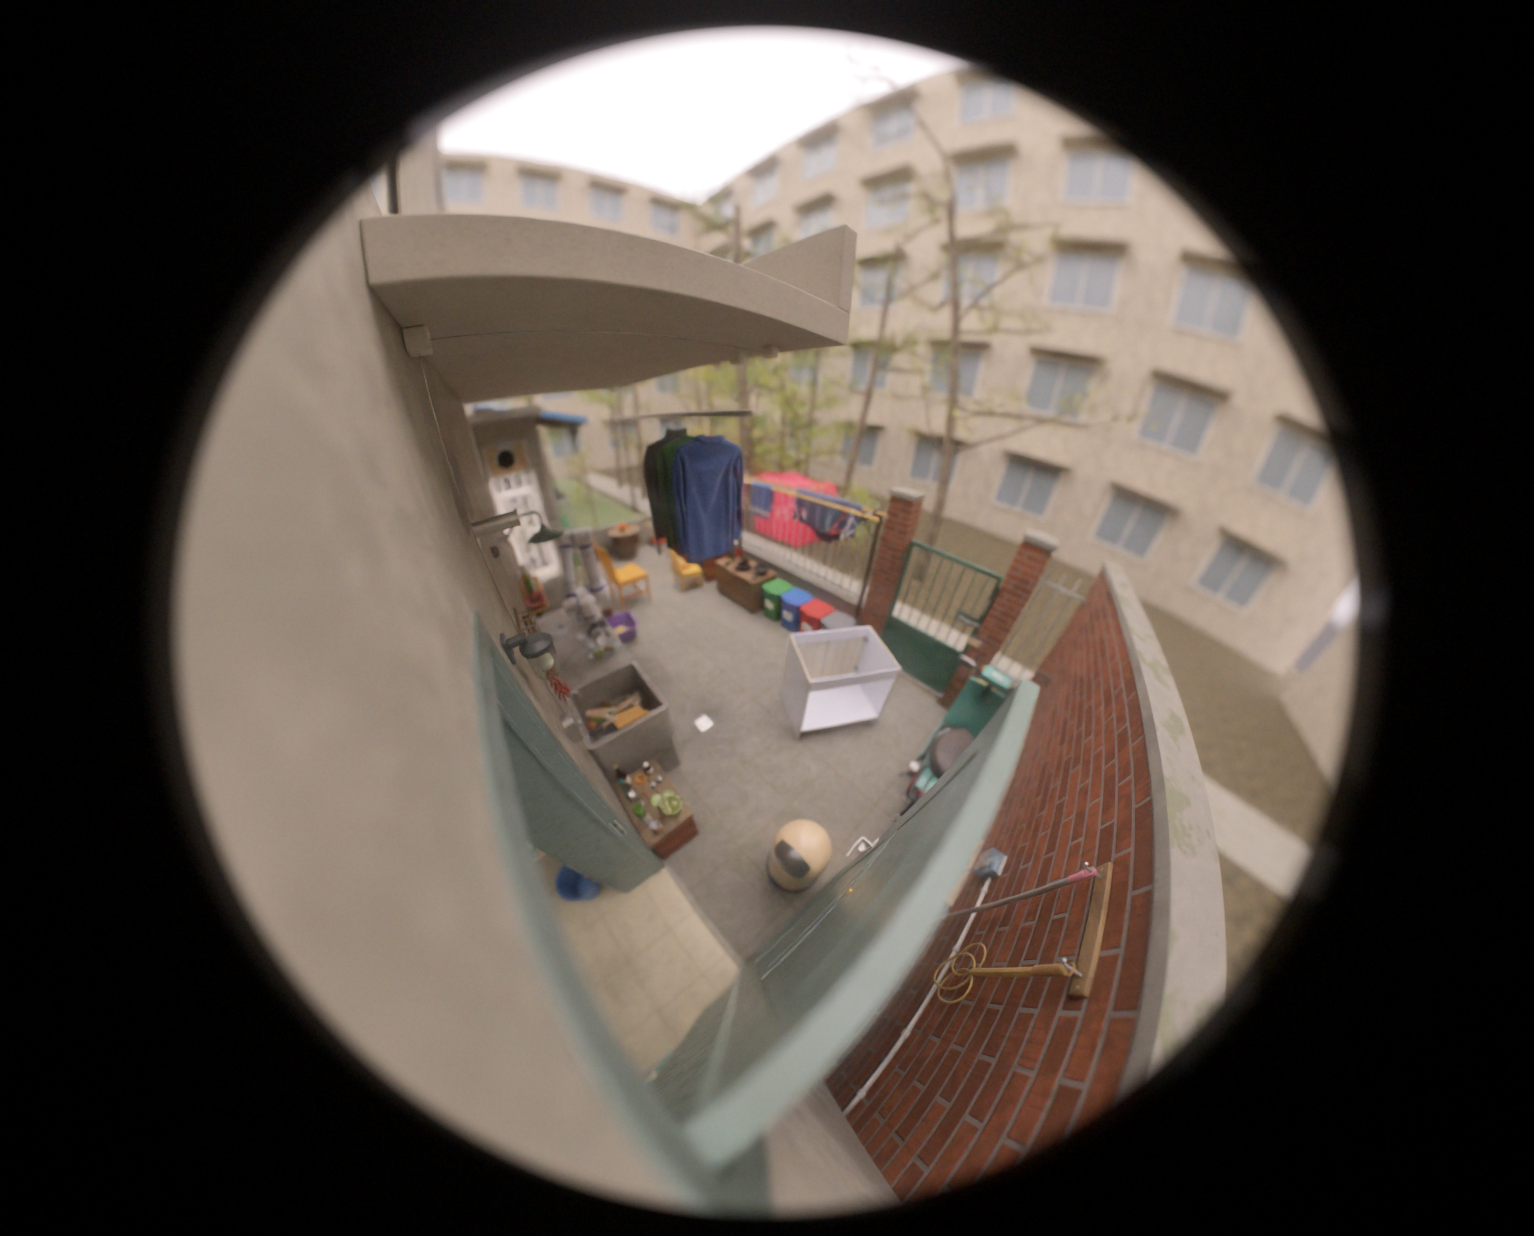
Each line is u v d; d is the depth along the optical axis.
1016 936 0.549
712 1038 0.474
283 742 0.066
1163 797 0.391
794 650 2.551
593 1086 0.095
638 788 1.852
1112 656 1.016
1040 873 0.664
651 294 0.514
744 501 3.702
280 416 0.083
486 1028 0.078
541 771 0.778
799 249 0.776
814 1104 0.335
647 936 1.411
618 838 1.206
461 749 0.260
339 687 0.118
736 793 2.261
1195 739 2.325
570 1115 0.065
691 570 4.614
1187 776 0.407
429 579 0.350
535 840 0.866
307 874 0.050
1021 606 2.098
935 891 0.268
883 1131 0.271
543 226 0.300
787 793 2.277
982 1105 0.209
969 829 0.323
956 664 2.818
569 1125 0.059
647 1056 0.887
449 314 0.375
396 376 0.327
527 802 0.782
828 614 3.558
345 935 0.050
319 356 0.117
